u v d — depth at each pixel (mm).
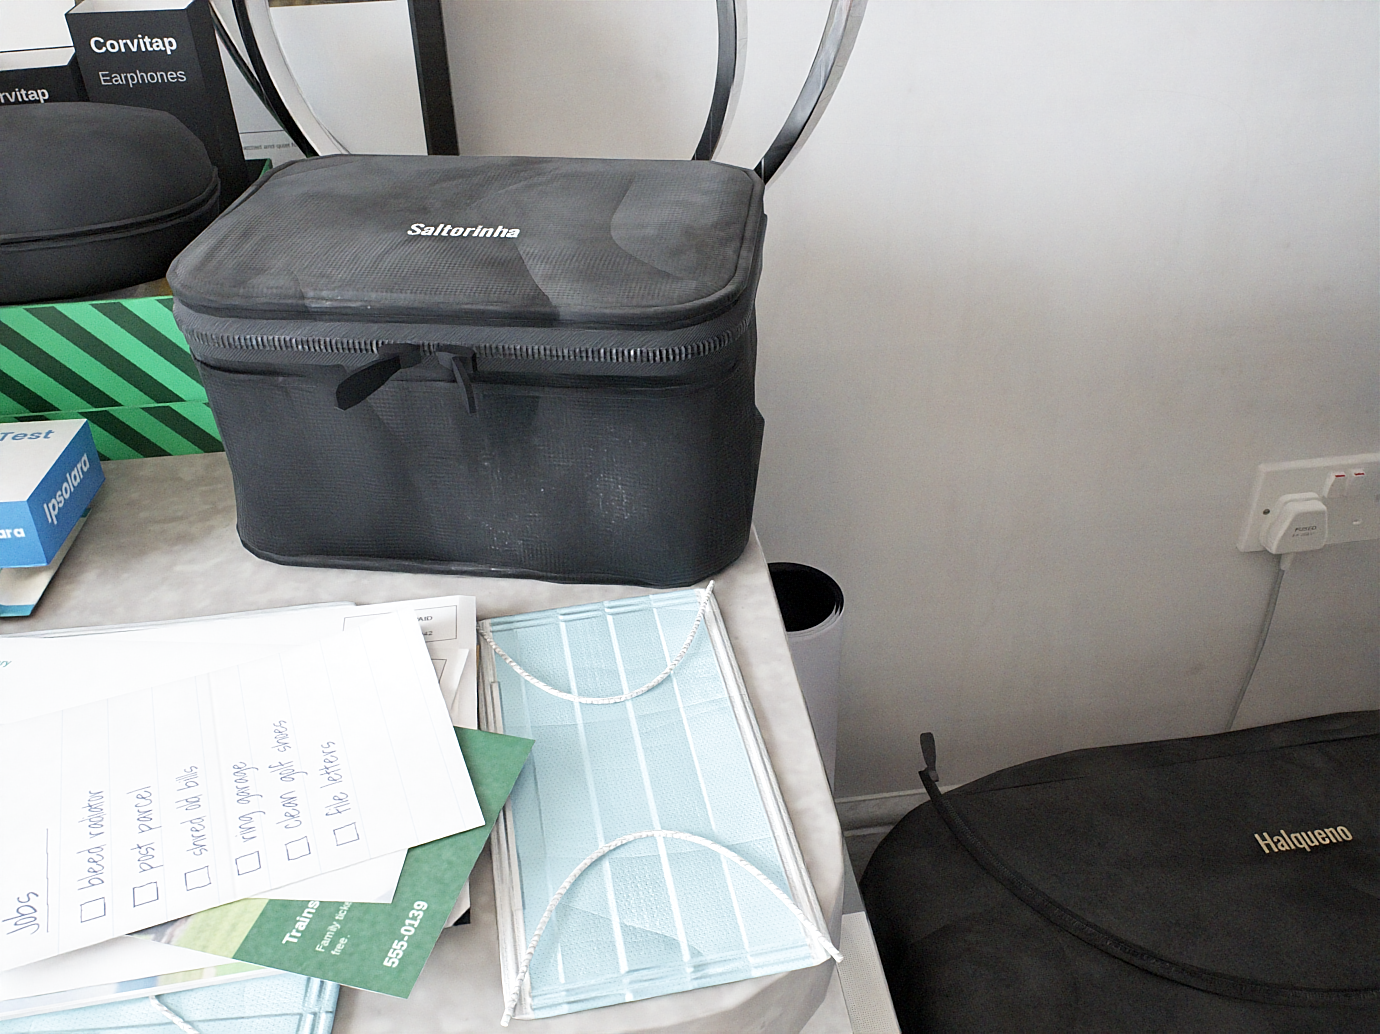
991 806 975
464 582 511
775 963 363
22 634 487
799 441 968
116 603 505
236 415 485
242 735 426
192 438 588
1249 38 832
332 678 447
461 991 360
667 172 527
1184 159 875
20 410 574
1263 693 1199
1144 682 1170
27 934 364
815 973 383
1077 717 1185
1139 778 995
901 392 955
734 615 490
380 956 357
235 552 531
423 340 447
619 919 377
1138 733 1209
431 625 472
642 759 428
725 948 367
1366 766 1001
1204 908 889
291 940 361
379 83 730
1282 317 960
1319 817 961
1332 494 1050
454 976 364
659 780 421
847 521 1018
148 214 541
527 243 472
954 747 1187
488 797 403
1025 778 1000
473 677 451
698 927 374
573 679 461
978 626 1103
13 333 553
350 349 451
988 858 934
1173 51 830
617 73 792
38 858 386
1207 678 1178
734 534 497
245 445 492
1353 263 941
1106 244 905
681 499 478
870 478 997
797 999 378
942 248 890
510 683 459
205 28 620
